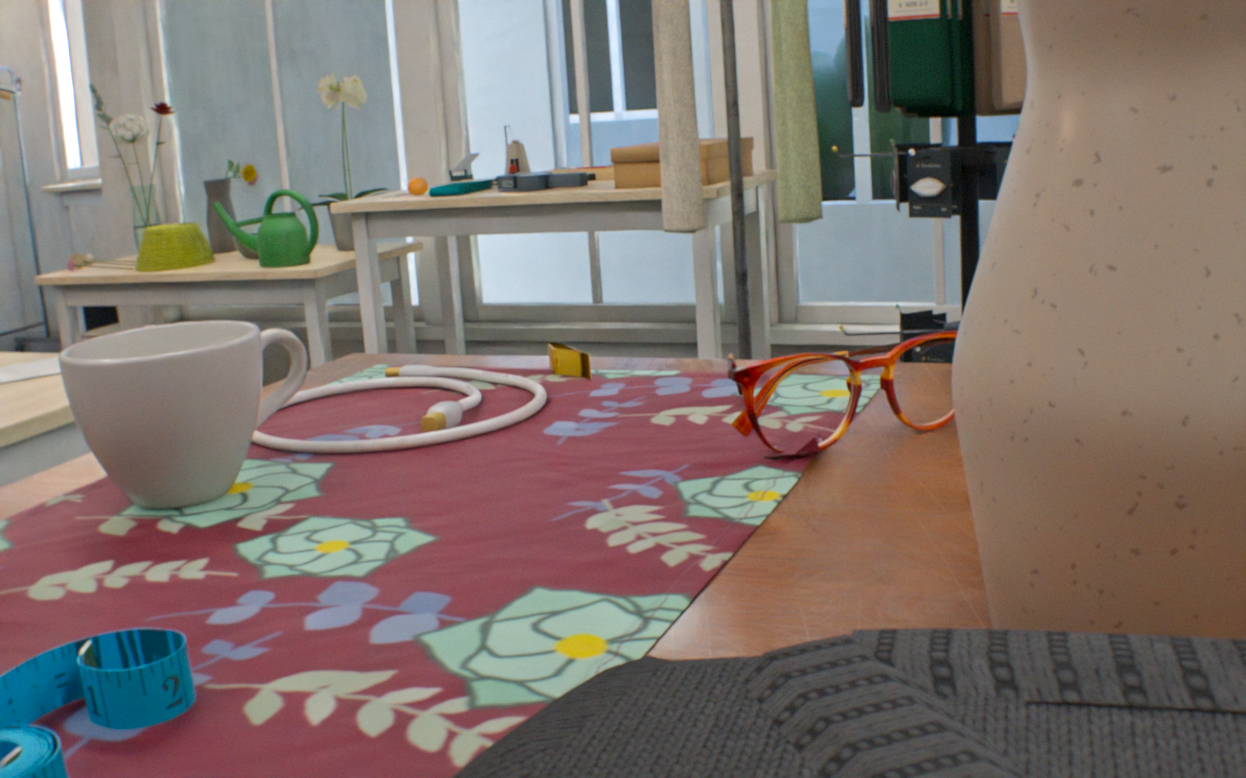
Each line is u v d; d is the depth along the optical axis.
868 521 0.470
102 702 0.335
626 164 2.807
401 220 3.053
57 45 6.014
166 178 4.010
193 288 3.348
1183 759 0.125
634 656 0.368
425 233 3.036
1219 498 0.279
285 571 0.455
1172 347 0.278
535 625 0.395
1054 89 0.307
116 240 4.105
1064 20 0.298
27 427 1.441
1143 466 0.284
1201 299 0.276
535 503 0.517
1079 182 0.296
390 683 0.360
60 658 0.350
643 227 2.819
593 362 0.788
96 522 0.526
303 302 3.215
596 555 0.454
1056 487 0.302
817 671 0.140
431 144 3.550
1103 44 0.290
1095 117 0.294
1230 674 0.132
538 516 0.501
